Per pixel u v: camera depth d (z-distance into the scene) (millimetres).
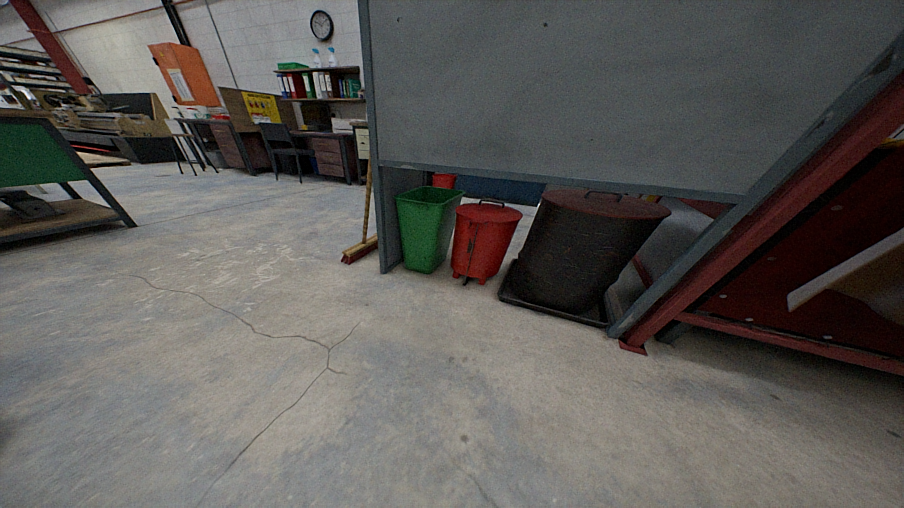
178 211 2013
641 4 467
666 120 543
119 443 570
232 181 3093
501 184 2563
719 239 621
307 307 1020
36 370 724
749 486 545
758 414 690
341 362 789
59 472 520
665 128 551
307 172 3803
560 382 756
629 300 1037
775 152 506
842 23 399
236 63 3540
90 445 565
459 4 570
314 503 493
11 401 644
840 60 418
